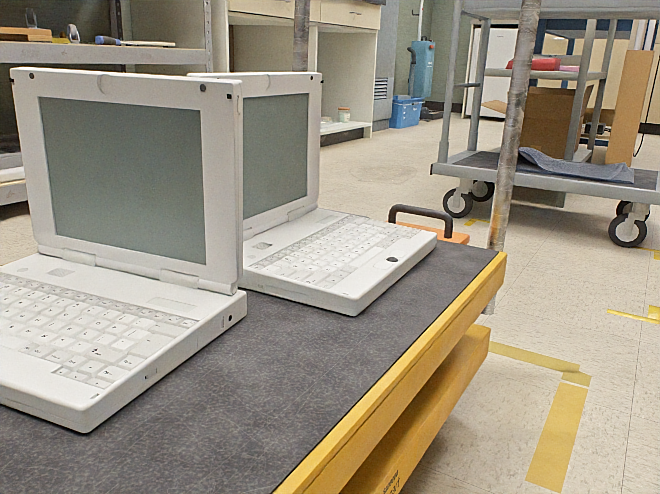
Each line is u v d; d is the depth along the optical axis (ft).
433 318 1.864
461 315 2.028
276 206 2.457
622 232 5.857
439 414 2.165
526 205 7.494
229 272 1.729
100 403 1.253
